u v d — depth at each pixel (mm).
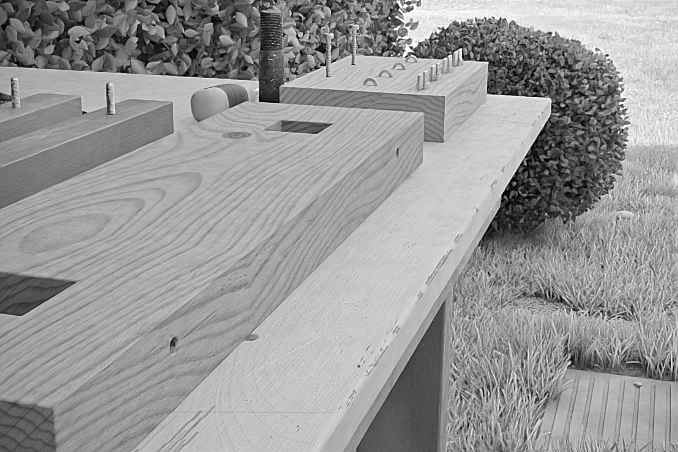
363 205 625
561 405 2032
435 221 632
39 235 470
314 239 538
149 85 1108
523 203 2753
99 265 431
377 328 469
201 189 550
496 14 9285
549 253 2815
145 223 489
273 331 465
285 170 592
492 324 2301
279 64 900
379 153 650
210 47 2190
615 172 2964
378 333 464
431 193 695
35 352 346
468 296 2500
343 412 393
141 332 363
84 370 333
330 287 520
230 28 2277
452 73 953
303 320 478
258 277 464
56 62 1624
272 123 722
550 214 2816
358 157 624
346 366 430
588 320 2191
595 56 2887
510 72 2685
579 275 2646
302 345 450
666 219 3132
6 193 603
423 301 519
